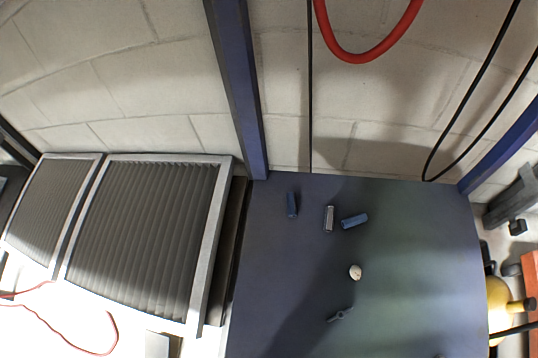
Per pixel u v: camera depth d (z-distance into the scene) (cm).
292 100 46.0
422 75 34.5
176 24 32.6
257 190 37.7
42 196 65.0
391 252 30.4
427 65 32.4
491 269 51.7
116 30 32.7
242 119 26.8
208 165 66.3
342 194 36.1
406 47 30.8
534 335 30.7
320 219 34.2
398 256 29.9
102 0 26.8
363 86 39.9
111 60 38.9
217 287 50.4
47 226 57.5
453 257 28.4
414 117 43.6
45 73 40.3
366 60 23.3
